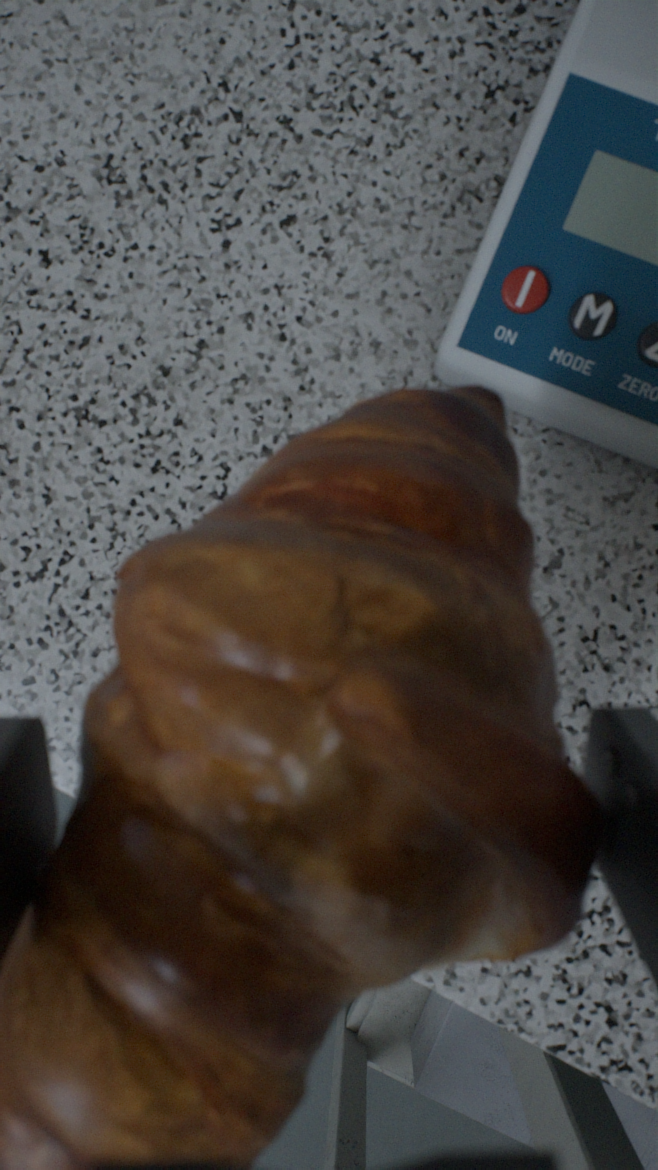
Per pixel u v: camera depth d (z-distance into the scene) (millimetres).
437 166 278
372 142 279
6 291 283
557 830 90
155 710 97
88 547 277
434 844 94
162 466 278
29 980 97
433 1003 875
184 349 279
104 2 286
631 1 226
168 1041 93
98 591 277
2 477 280
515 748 89
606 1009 262
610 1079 261
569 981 263
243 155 281
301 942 94
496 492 122
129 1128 90
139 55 285
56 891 102
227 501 121
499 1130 801
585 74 227
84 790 110
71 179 284
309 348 277
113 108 284
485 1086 803
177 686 96
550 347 239
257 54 283
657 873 93
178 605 97
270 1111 97
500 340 241
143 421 279
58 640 276
